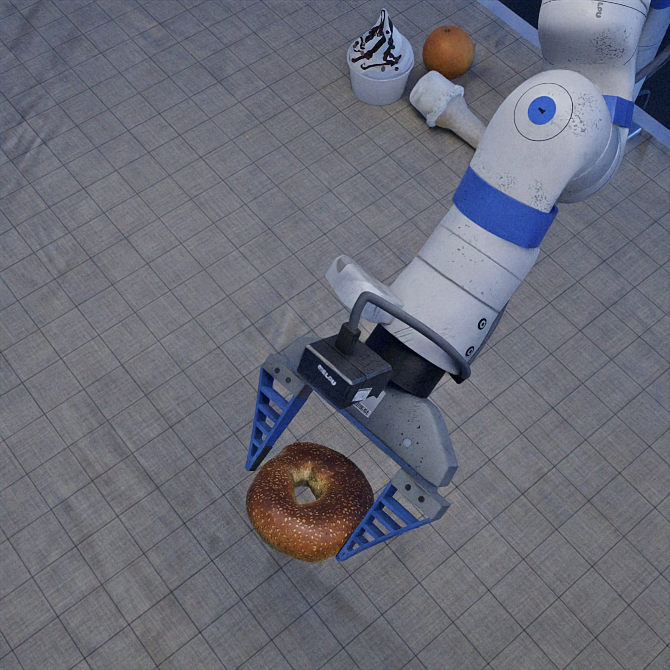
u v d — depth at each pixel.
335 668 0.866
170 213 1.146
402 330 0.572
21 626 0.878
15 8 1.337
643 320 1.082
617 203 1.175
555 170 0.535
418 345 0.569
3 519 0.933
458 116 1.188
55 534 0.927
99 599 0.894
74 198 1.155
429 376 0.587
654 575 0.922
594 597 0.908
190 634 0.879
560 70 0.543
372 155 1.207
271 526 0.604
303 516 0.607
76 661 0.863
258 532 0.613
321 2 1.363
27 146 1.198
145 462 0.970
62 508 0.941
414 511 0.950
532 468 0.979
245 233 1.133
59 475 0.960
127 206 1.150
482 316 0.574
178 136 1.215
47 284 1.085
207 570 0.912
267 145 1.211
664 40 2.462
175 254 1.114
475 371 1.040
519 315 1.081
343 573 0.914
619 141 0.576
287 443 0.986
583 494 0.965
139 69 1.278
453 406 1.015
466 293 0.565
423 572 0.917
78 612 0.887
